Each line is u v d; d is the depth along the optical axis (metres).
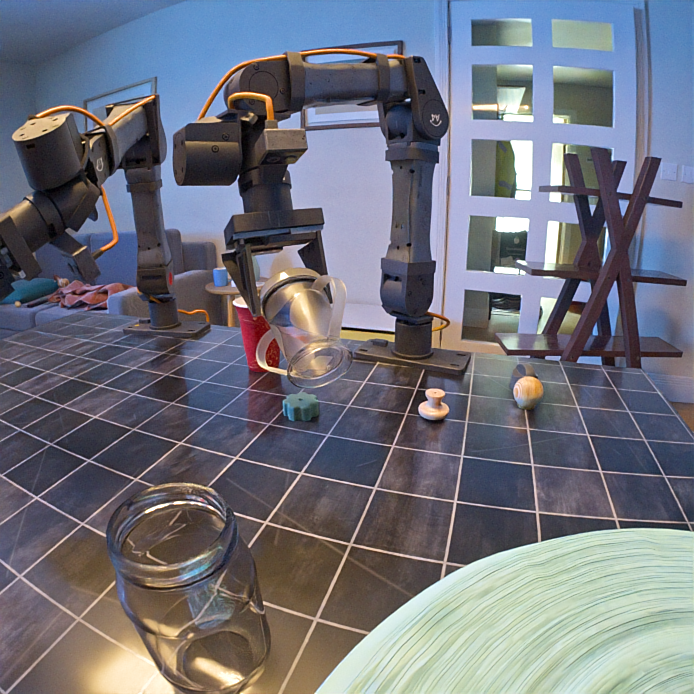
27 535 0.283
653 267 1.818
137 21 2.202
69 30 2.117
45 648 0.190
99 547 0.287
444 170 1.994
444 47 1.785
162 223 0.745
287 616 0.246
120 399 0.542
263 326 0.612
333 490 0.379
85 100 2.486
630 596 0.096
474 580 0.110
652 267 1.820
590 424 0.477
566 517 0.328
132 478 0.380
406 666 0.084
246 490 0.375
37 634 0.199
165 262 0.759
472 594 0.105
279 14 1.964
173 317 0.826
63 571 0.256
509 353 1.530
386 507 0.356
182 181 0.396
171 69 2.250
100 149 0.456
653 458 0.396
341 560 0.297
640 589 0.097
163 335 0.810
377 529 0.330
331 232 2.291
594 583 0.103
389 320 2.032
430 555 0.300
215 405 0.536
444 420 0.503
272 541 0.314
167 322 0.817
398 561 0.295
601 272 1.394
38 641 0.194
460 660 0.085
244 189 0.443
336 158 2.151
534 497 0.358
